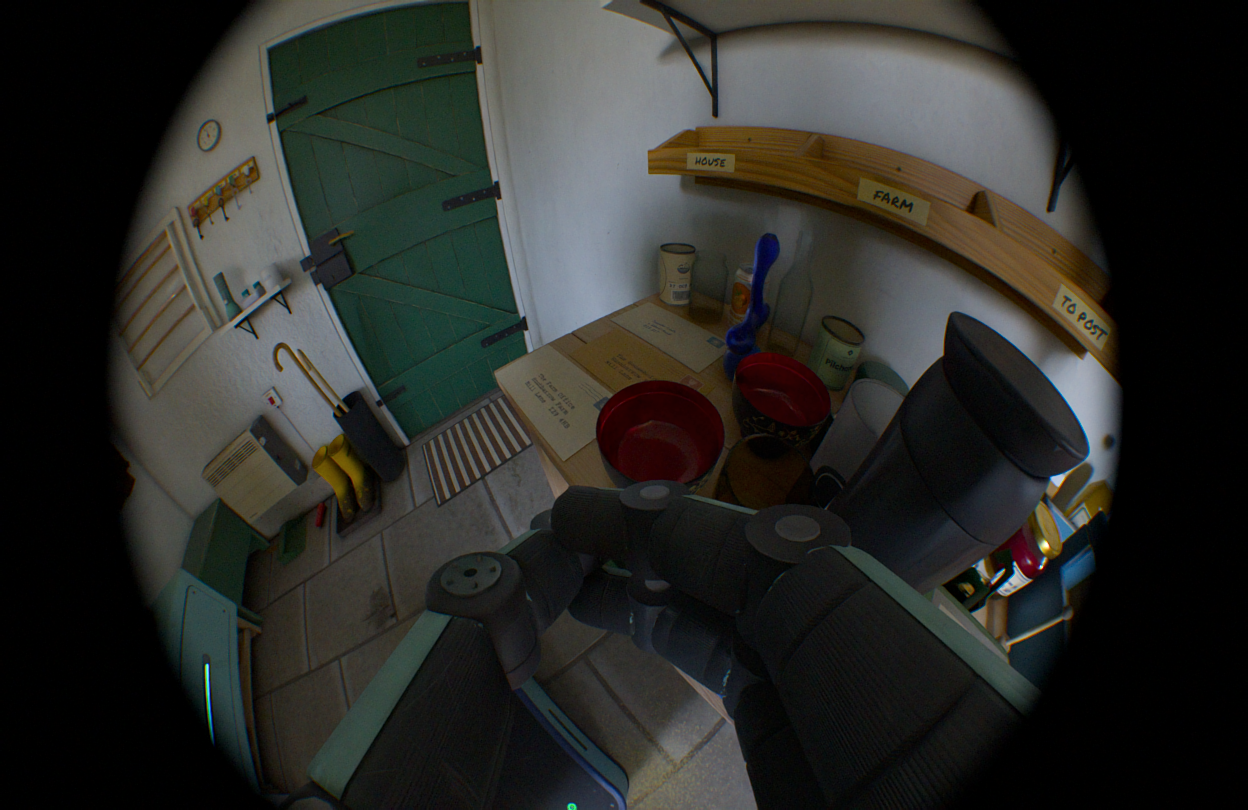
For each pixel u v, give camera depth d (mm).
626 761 443
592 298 1039
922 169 167
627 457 281
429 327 1235
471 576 56
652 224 651
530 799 254
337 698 408
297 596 642
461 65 681
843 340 310
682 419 294
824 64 193
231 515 548
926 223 144
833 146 256
